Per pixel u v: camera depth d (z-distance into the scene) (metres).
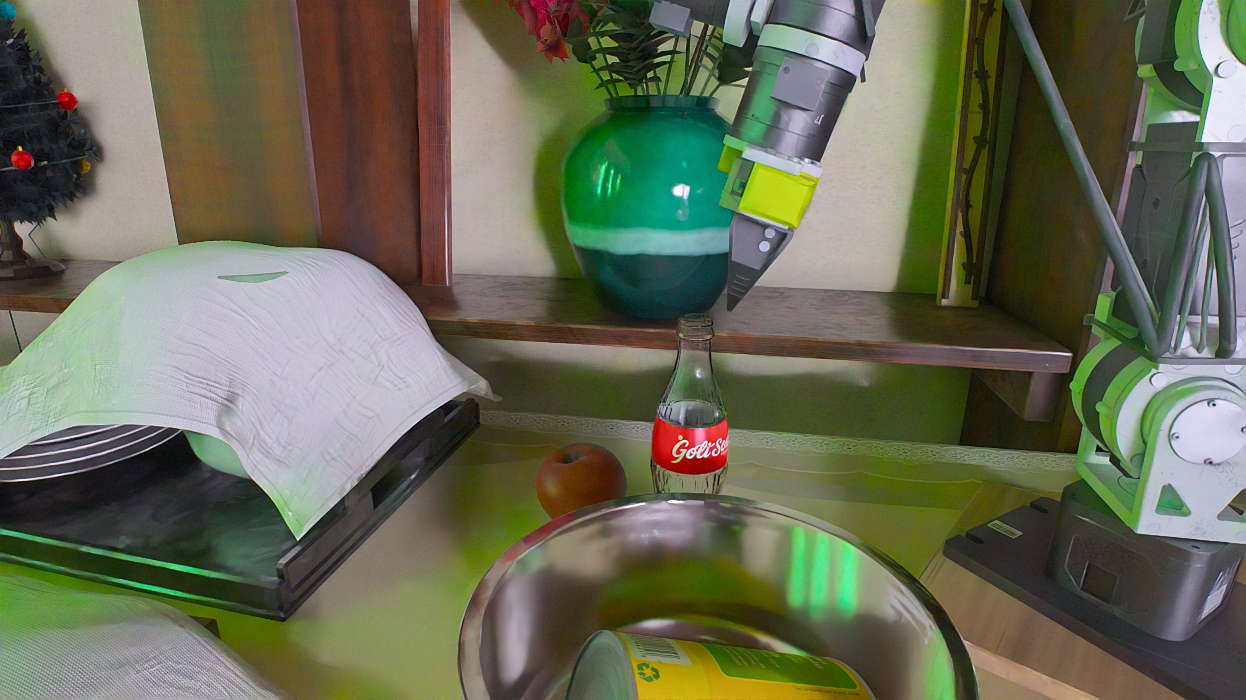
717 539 0.353
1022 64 0.809
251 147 0.740
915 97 0.844
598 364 1.037
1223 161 0.291
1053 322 0.697
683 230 0.685
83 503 0.502
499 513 0.511
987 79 0.773
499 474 0.571
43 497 0.509
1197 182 0.289
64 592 0.358
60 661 0.277
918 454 0.610
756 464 0.590
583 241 0.736
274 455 0.458
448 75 0.886
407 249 0.966
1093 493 0.385
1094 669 0.336
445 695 0.339
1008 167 0.836
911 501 0.528
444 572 0.439
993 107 0.775
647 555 0.355
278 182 0.746
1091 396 0.363
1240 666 0.323
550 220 0.984
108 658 0.289
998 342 0.680
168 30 0.717
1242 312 0.306
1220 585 0.349
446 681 0.348
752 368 0.992
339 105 0.777
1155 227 0.328
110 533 0.464
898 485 0.553
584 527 0.334
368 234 0.859
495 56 0.928
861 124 0.866
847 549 0.312
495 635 0.278
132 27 1.019
